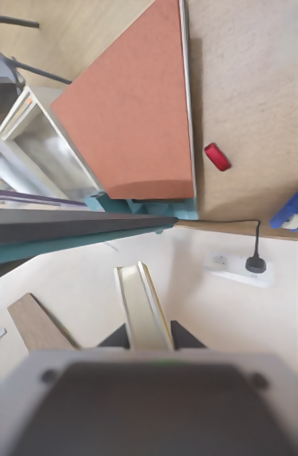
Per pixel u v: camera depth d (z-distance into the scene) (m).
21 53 1.052
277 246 0.402
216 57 0.241
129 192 0.499
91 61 0.900
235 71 0.244
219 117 0.301
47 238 0.102
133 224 0.182
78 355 0.065
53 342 0.308
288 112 0.253
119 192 0.526
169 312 0.318
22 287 0.517
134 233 0.196
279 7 0.186
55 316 0.380
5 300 0.480
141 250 0.536
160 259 0.470
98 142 0.384
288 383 0.053
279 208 0.397
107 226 0.146
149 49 0.206
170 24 0.181
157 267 0.443
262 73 0.233
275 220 0.394
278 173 0.333
